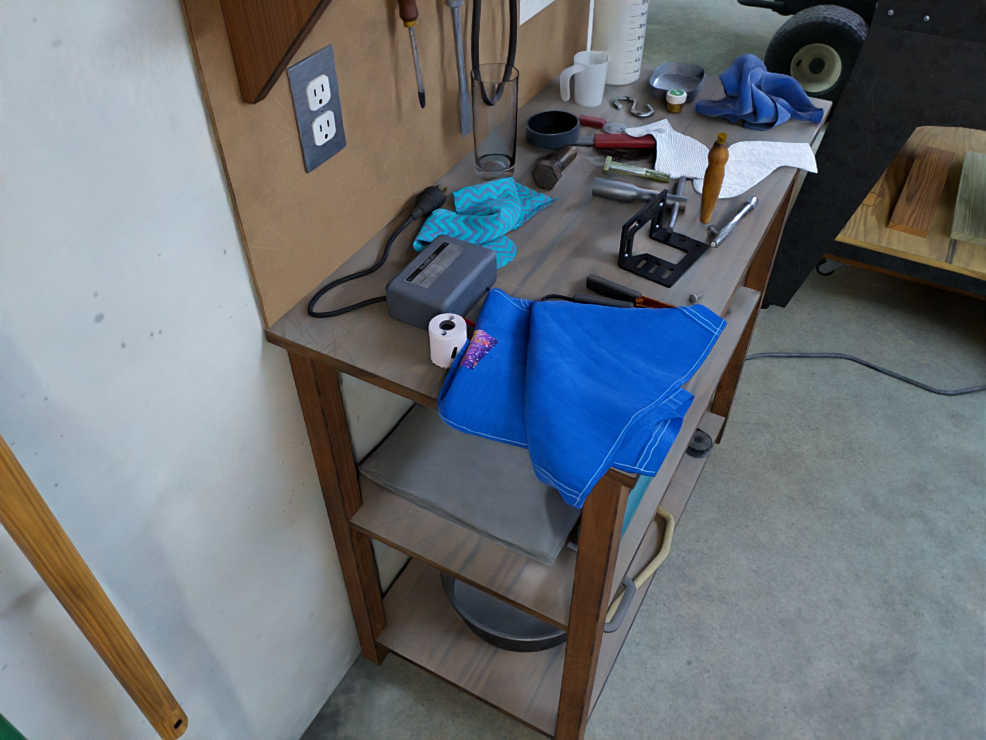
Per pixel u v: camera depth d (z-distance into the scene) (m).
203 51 0.677
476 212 1.012
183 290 0.763
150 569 0.855
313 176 0.865
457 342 0.816
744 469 1.761
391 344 0.866
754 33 3.570
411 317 0.874
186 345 0.791
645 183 1.107
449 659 1.350
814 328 2.104
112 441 0.746
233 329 0.847
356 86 0.880
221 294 0.812
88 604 0.671
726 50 3.432
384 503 1.155
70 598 0.657
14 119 0.562
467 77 1.090
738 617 1.502
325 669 1.343
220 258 0.794
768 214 1.050
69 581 0.645
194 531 0.901
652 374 0.811
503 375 0.795
